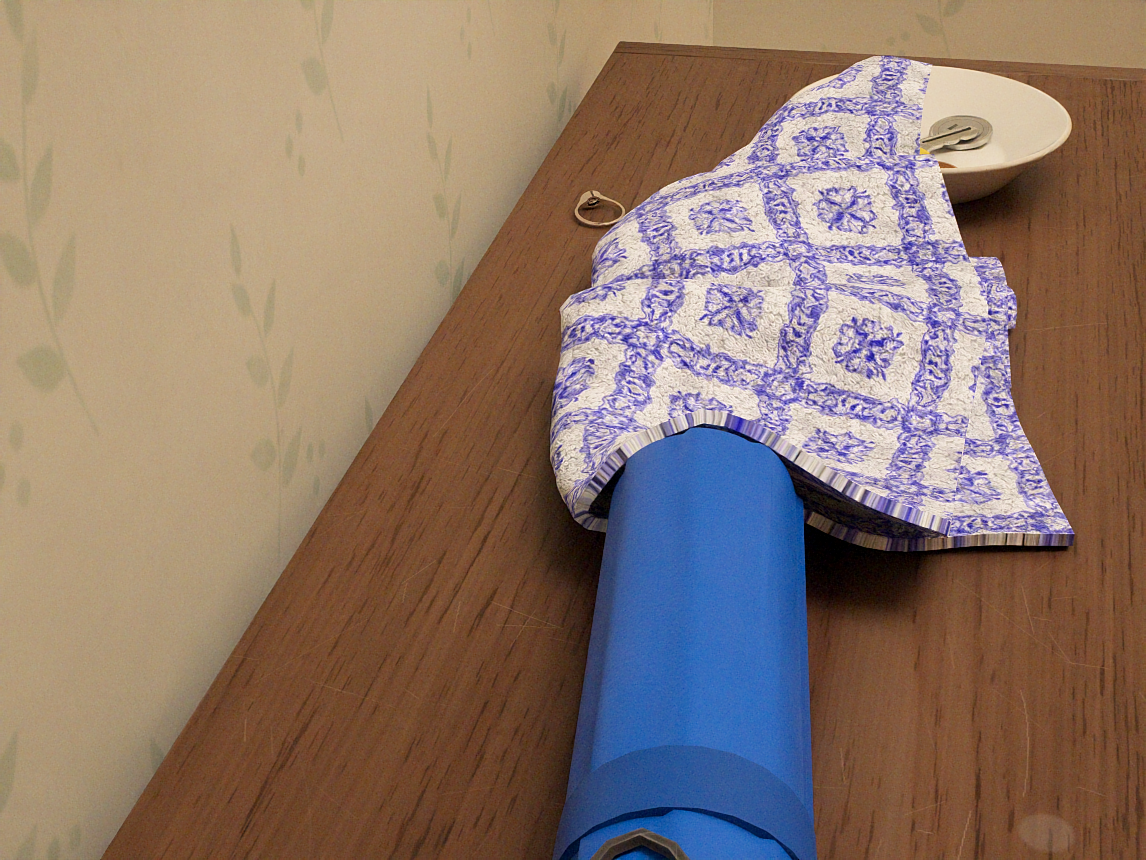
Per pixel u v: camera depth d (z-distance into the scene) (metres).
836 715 0.440
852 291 0.559
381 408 0.625
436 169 0.660
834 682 0.451
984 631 0.467
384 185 0.606
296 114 0.525
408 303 0.643
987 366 0.559
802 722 0.391
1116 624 0.468
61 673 0.418
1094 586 0.482
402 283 0.635
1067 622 0.469
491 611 0.480
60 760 0.422
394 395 0.638
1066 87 0.792
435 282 0.672
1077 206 0.686
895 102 0.676
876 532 0.496
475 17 0.690
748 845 0.338
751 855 0.336
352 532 0.513
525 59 0.767
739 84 0.806
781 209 0.608
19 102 0.377
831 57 0.832
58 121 0.393
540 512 0.519
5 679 0.394
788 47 1.232
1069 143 0.739
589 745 0.374
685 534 0.420
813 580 0.488
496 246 0.670
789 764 0.366
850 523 0.497
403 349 0.643
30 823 0.411
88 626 0.429
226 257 0.486
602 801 0.349
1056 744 0.429
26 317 0.388
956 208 0.688
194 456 0.479
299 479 0.555
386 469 0.541
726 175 0.626
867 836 0.405
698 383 0.539
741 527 0.426
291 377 0.541
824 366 0.545
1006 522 0.498
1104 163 0.720
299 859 0.404
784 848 0.342
